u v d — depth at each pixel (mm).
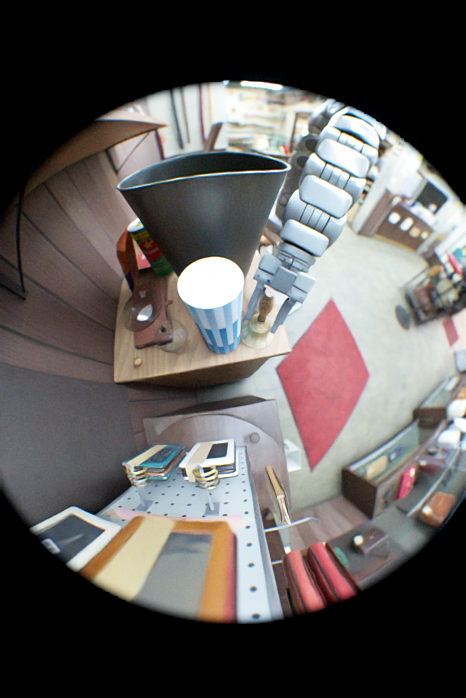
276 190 133
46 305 151
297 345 1268
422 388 1130
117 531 52
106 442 249
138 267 398
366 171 81
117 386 348
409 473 482
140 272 412
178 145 560
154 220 154
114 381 344
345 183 108
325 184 119
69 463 136
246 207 144
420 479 473
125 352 358
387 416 1089
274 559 170
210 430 379
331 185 118
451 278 640
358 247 1646
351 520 563
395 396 1134
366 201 1190
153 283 382
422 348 1260
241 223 169
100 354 306
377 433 1056
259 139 1370
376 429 1067
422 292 1145
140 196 113
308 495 950
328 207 139
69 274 200
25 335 108
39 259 113
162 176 169
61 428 150
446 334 1318
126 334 370
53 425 135
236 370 585
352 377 1194
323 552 53
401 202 880
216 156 149
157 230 175
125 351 358
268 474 238
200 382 806
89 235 236
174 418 432
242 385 1200
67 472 123
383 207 1084
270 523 319
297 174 321
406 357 1234
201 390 1192
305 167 114
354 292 1422
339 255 1566
